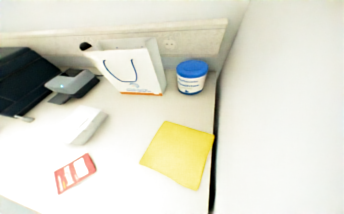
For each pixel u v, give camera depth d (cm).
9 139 35.9
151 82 33.3
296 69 9.2
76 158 29.5
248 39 21.3
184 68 30.0
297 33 9.9
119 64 28.1
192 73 28.8
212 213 22.5
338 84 6.3
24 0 34.5
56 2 33.2
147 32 31.8
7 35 44.9
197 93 37.4
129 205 22.3
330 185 5.8
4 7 38.0
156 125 32.8
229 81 28.9
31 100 42.2
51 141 33.6
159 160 26.1
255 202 11.0
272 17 14.4
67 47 43.6
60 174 26.9
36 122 39.1
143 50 23.5
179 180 23.4
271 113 11.2
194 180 23.0
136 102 39.5
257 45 17.1
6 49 39.1
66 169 27.3
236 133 18.5
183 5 28.0
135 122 34.3
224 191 18.8
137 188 23.9
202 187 22.7
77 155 30.0
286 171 8.4
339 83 6.2
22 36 42.9
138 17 32.6
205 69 29.2
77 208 23.0
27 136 35.8
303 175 7.2
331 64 6.8
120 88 39.1
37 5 35.2
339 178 5.5
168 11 29.8
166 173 24.3
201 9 28.1
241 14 27.4
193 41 31.6
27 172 28.8
